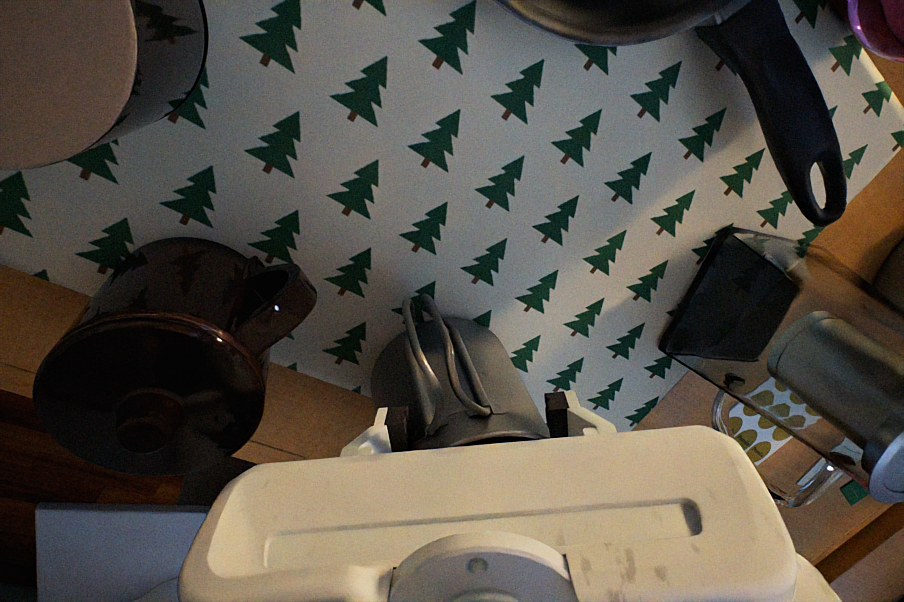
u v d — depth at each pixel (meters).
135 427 0.198
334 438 0.360
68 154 0.146
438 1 0.242
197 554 0.165
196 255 0.251
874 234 0.388
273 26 0.232
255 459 0.355
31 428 1.292
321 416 0.348
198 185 0.257
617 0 0.246
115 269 0.254
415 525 0.177
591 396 0.401
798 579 0.154
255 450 0.351
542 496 0.179
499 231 0.310
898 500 0.279
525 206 0.306
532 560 0.147
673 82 0.289
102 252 0.262
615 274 0.347
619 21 0.238
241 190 0.263
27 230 0.249
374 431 0.239
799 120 0.264
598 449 0.197
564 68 0.272
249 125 0.249
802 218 0.362
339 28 0.238
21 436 1.297
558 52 0.267
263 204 0.269
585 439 0.204
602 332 0.371
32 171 0.238
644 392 0.413
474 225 0.304
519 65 0.265
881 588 0.698
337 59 0.244
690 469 0.182
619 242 0.335
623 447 0.196
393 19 0.241
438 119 0.269
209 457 0.235
